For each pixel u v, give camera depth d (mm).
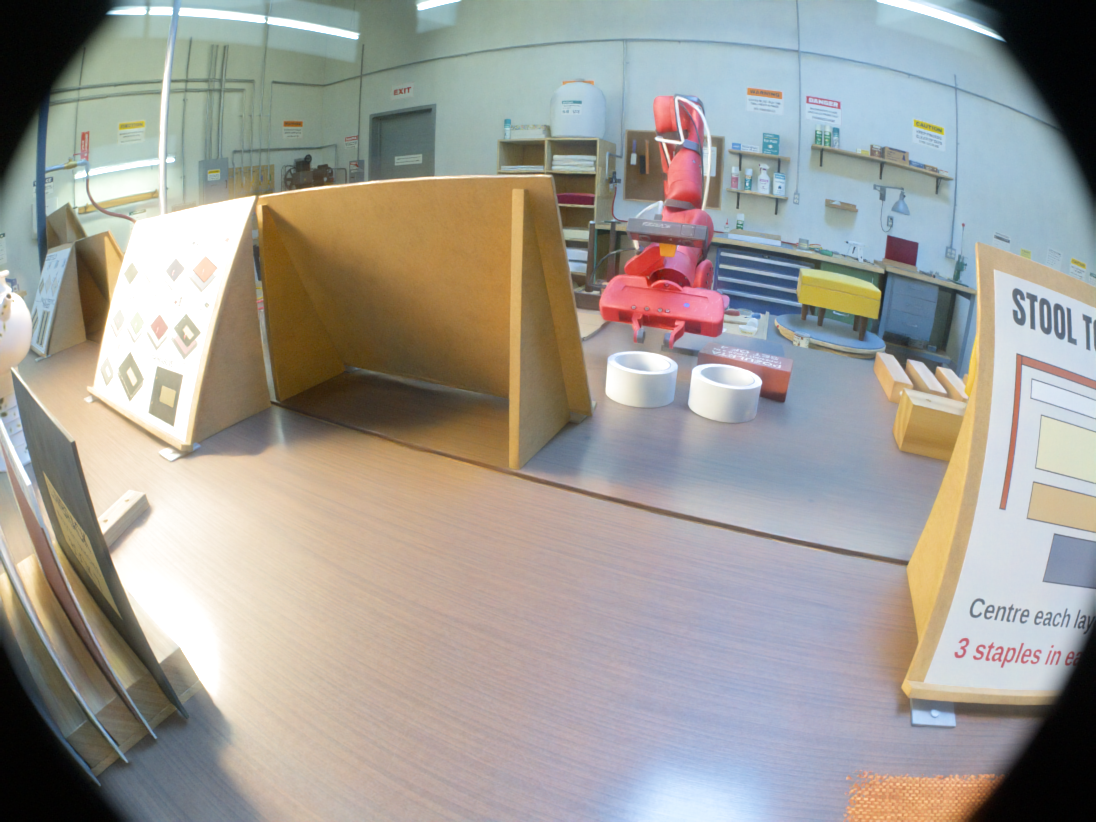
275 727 247
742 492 521
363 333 738
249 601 345
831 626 338
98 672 202
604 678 310
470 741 260
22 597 134
